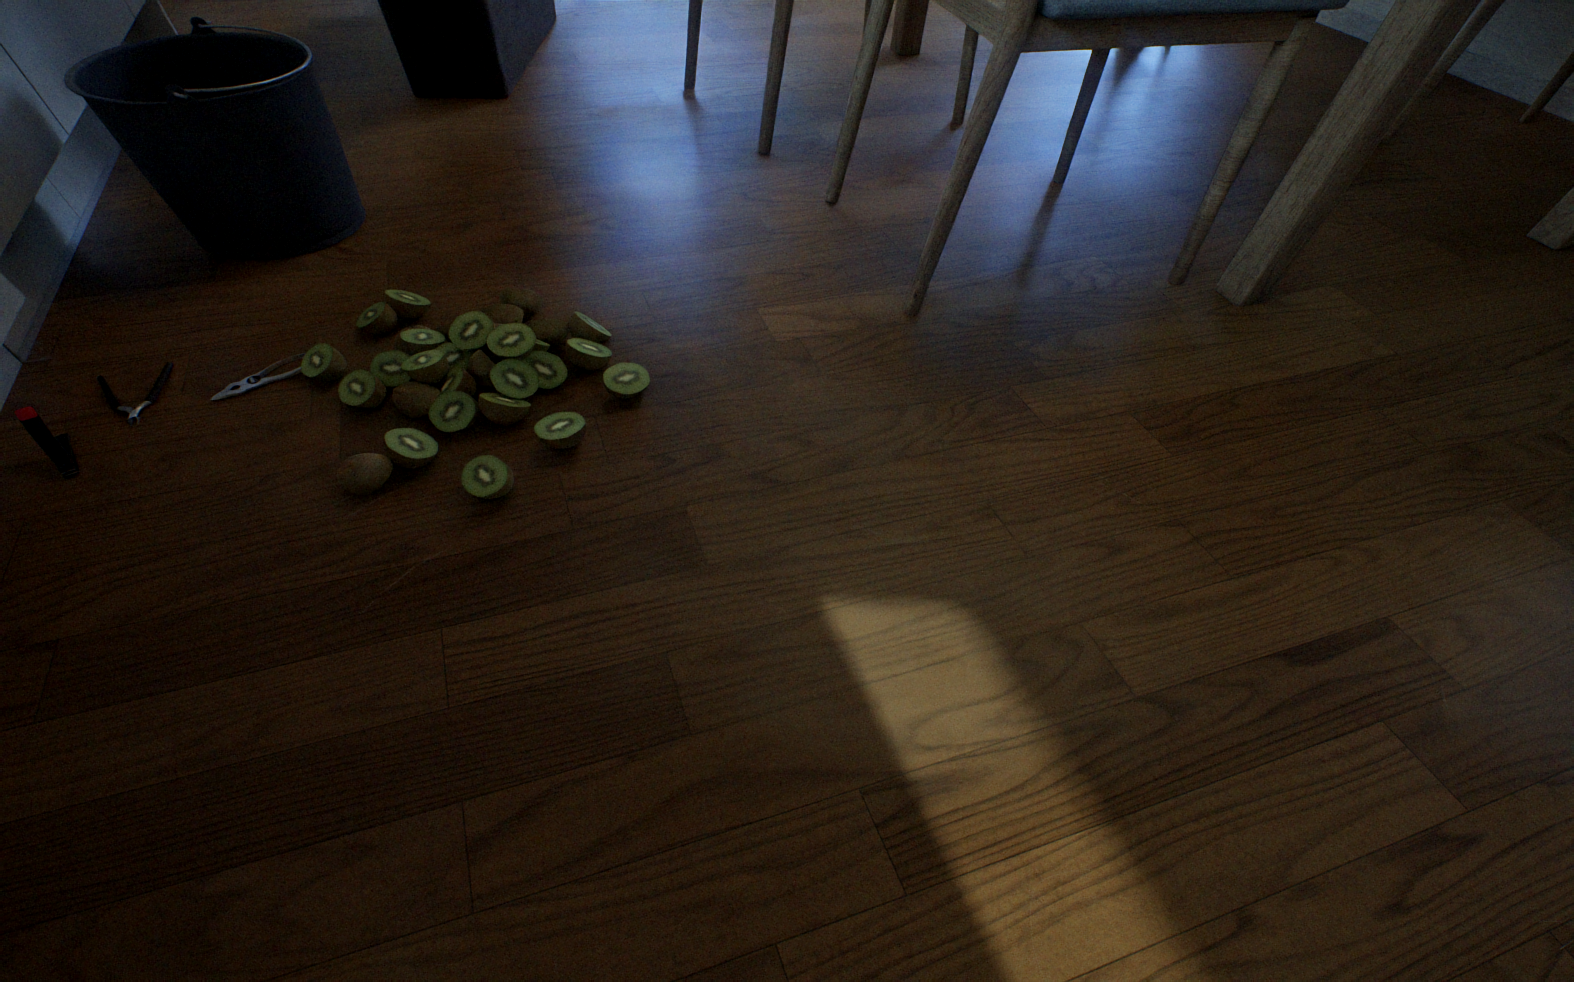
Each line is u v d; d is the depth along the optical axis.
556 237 1.267
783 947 0.576
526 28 1.763
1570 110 1.835
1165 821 0.652
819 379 1.041
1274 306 1.217
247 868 0.597
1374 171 1.589
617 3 2.150
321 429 0.934
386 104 1.606
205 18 1.920
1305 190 1.056
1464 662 0.775
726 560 0.823
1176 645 0.774
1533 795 0.682
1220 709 0.727
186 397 0.962
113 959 0.552
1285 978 0.576
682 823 0.634
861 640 0.762
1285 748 0.703
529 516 0.853
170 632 0.735
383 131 1.516
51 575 0.773
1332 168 1.017
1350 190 1.522
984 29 0.897
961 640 0.767
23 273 1.045
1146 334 1.148
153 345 1.030
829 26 2.091
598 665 0.730
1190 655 0.767
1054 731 0.704
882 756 0.681
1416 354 1.143
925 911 0.597
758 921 0.587
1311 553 0.866
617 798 0.646
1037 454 0.958
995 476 0.928
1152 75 1.933
